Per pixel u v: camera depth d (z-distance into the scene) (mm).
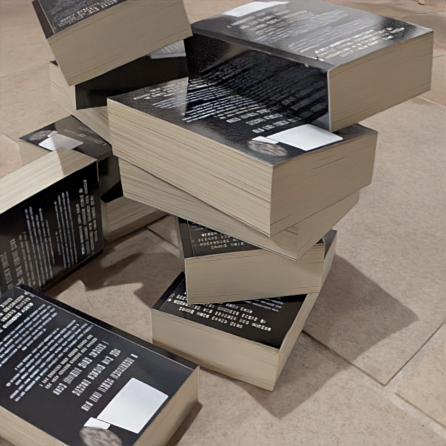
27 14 1347
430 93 1005
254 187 318
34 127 771
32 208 436
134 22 383
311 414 415
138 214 571
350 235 600
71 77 393
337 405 423
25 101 849
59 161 473
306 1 424
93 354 386
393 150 780
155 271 533
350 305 512
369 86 340
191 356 441
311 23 377
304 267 422
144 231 587
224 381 435
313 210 348
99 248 540
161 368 383
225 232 419
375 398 430
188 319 417
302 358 459
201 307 428
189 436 394
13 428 353
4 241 424
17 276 454
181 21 396
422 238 608
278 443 394
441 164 761
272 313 426
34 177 450
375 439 400
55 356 381
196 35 409
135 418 347
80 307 488
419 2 1816
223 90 410
